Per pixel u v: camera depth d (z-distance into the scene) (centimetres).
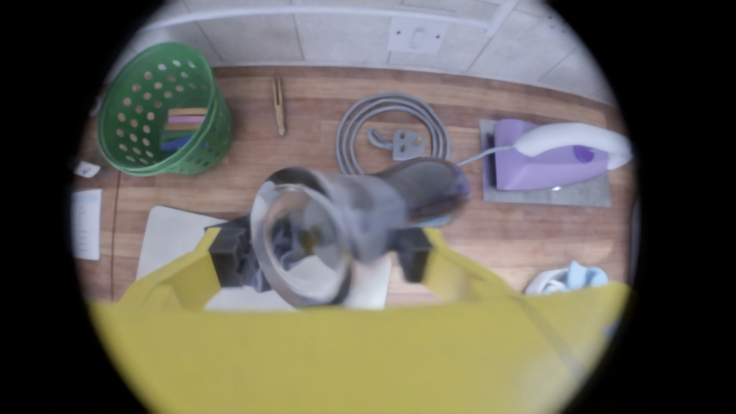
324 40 37.6
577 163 34.7
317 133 41.8
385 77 43.3
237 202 40.1
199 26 33.1
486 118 43.3
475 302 5.7
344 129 42.0
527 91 44.3
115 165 29.0
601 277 35.1
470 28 33.5
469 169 42.2
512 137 36.0
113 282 37.9
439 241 9.3
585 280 37.6
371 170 41.5
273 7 27.7
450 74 43.9
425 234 9.7
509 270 40.9
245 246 9.3
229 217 39.9
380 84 43.1
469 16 31.3
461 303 5.7
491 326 5.0
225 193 40.2
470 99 43.5
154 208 39.0
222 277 8.6
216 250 8.0
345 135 41.3
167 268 7.0
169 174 40.1
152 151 38.3
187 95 40.4
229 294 38.2
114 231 38.7
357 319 5.1
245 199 40.2
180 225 38.9
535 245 41.5
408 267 9.4
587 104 44.9
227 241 8.5
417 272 9.4
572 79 41.2
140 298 5.8
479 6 29.3
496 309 5.5
